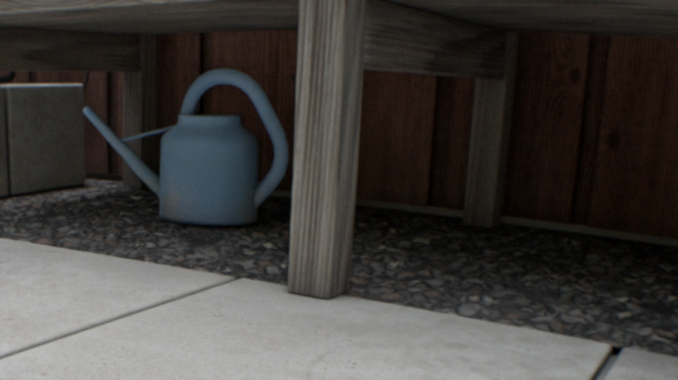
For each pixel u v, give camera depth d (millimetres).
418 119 1267
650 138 1074
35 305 750
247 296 785
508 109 1135
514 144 1191
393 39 787
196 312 730
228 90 1455
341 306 754
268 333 672
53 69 1300
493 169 1148
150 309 738
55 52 1295
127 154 1205
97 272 877
